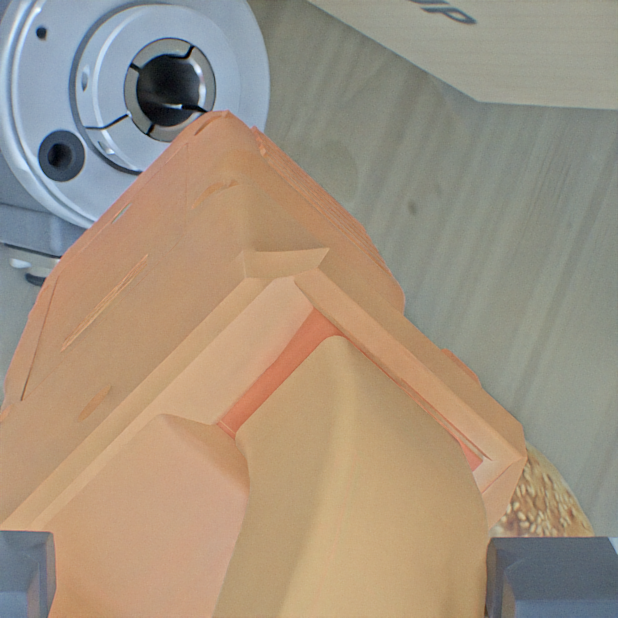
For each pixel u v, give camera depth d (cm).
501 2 35.3
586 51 36.3
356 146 42.3
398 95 42.8
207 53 33.4
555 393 47.0
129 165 33.6
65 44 32.7
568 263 46.6
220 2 34.4
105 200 33.6
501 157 44.8
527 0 34.5
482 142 44.4
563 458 47.5
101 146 33.0
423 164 43.5
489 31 37.5
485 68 40.5
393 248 43.4
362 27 41.1
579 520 44.8
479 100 43.6
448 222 44.2
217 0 34.4
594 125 46.4
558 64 38.0
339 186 42.2
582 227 46.7
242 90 35.0
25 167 32.9
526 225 45.6
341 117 42.0
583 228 46.7
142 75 35.3
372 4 38.9
